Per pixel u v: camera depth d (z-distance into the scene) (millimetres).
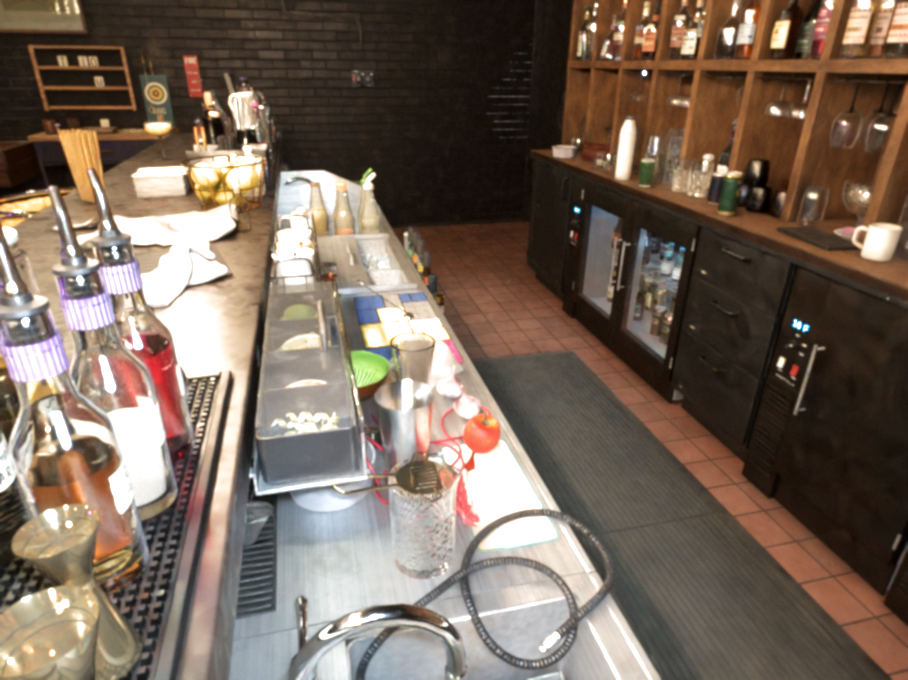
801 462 1950
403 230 5529
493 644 722
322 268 1648
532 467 1028
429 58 5052
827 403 1826
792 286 1959
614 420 2588
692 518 2033
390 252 2254
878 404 1658
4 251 320
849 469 1771
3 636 267
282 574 807
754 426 2166
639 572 1814
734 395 2238
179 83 4694
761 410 2123
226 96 4812
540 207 3937
